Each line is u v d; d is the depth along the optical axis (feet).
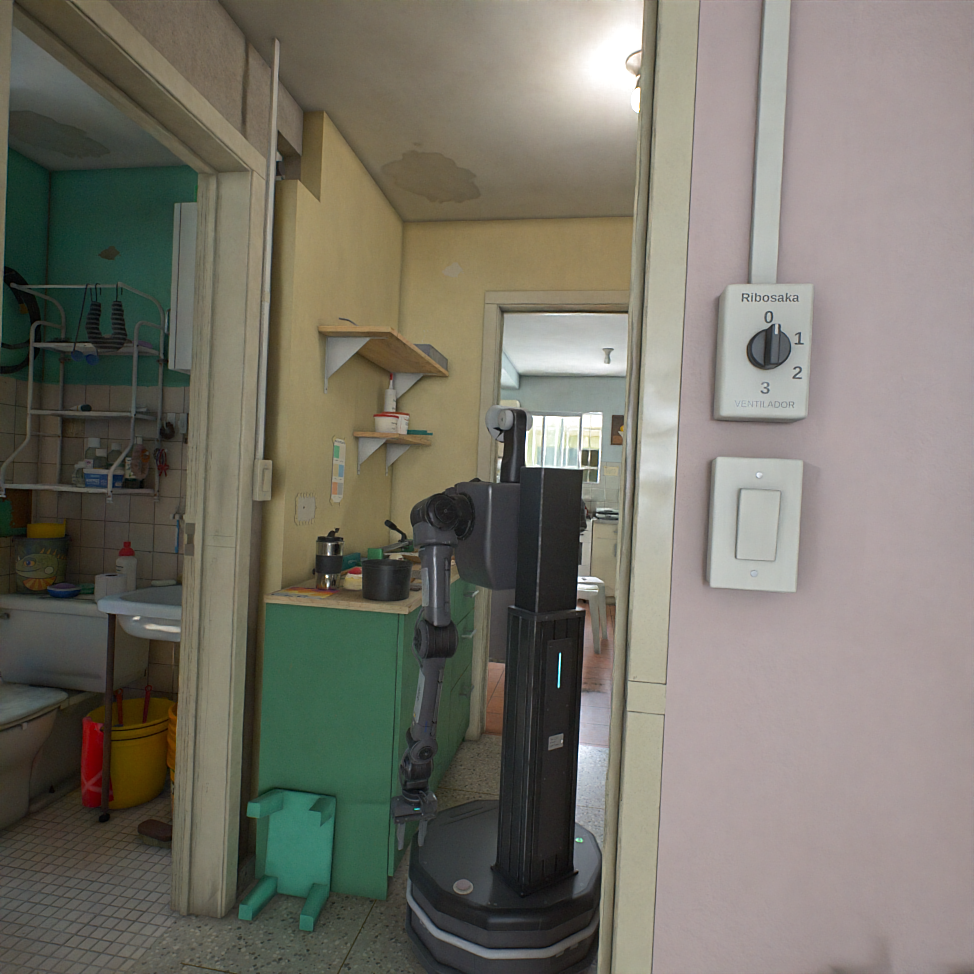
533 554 4.804
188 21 4.900
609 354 17.870
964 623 1.744
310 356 6.727
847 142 1.787
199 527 5.452
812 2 1.801
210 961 5.000
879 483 1.778
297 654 5.944
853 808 1.794
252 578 6.230
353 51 5.804
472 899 4.635
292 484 6.460
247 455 5.520
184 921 5.427
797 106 1.809
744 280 1.836
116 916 5.454
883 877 1.782
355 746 5.852
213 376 5.464
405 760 5.072
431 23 5.401
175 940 5.204
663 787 1.883
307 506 6.821
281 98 6.345
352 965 5.025
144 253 8.243
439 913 4.700
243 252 5.410
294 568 6.592
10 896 5.639
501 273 9.400
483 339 9.413
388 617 5.791
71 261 8.428
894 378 1.770
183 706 5.531
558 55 5.732
